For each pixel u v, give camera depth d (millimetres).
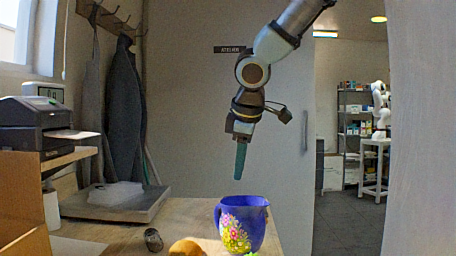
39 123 572
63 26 1075
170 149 2114
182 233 805
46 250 418
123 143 1476
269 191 2114
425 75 200
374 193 3715
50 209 753
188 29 2071
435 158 180
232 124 689
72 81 1178
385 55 4678
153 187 1099
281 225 2124
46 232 427
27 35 968
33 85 767
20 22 966
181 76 2088
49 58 1017
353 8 3076
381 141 3621
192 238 773
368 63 4693
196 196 2126
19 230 431
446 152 161
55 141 632
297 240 2128
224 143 2104
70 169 1152
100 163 1216
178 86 2092
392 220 294
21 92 834
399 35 268
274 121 2089
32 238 385
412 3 214
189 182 2122
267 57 601
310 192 2108
